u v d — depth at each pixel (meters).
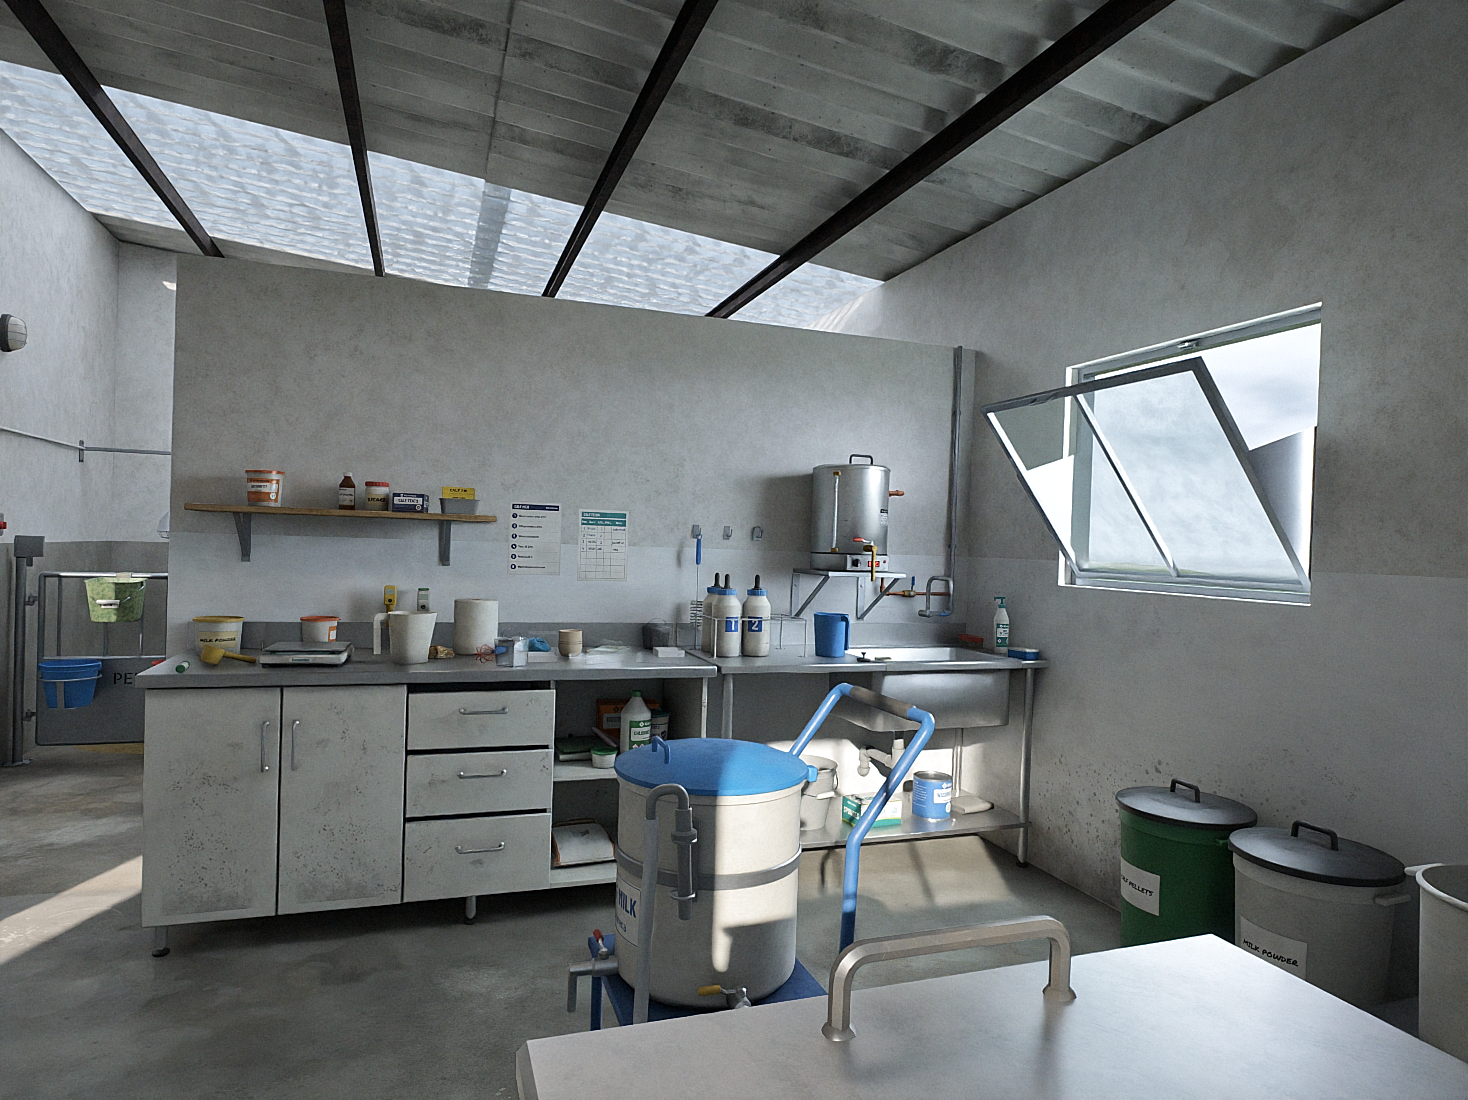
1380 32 2.431
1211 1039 0.456
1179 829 2.548
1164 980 0.519
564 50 3.228
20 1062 2.114
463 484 3.456
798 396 3.924
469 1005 2.458
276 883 2.727
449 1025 2.354
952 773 4.238
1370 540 2.426
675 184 4.170
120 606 4.672
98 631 6.007
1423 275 2.311
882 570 3.664
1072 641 3.539
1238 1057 0.440
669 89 3.384
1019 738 3.836
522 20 3.033
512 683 3.433
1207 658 2.925
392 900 2.838
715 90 3.303
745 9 2.806
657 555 3.725
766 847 1.690
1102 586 3.473
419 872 2.864
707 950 1.653
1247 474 2.571
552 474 3.571
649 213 4.628
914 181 3.605
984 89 3.086
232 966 2.625
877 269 5.072
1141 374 2.660
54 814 3.926
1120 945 2.974
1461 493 2.212
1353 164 2.497
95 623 5.948
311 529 3.279
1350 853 2.225
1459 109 2.236
